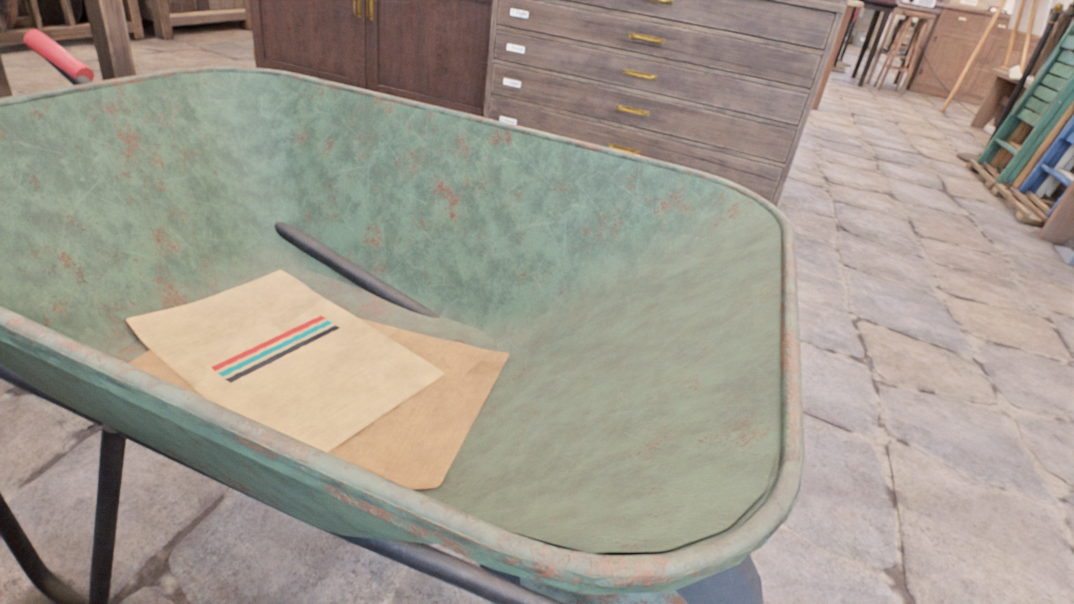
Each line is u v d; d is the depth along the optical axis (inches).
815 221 92.35
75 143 26.94
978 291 78.01
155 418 15.86
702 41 77.26
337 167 34.12
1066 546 41.60
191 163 31.95
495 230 31.70
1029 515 43.75
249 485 18.11
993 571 38.86
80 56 117.70
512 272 31.62
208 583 31.31
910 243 90.03
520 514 16.09
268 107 34.63
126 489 35.39
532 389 24.64
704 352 18.77
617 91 84.12
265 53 108.77
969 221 103.86
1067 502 45.60
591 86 85.14
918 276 79.46
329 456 10.81
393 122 32.89
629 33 80.09
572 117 88.21
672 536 11.17
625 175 29.55
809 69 74.20
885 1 217.59
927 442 49.61
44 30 117.37
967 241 94.53
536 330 30.30
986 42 229.39
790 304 18.23
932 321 68.69
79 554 31.55
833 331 63.44
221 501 35.83
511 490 18.10
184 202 31.23
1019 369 62.09
